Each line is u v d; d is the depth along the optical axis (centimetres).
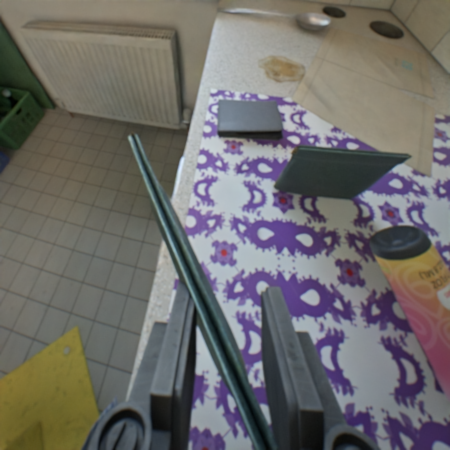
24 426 60.2
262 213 30.3
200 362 20.0
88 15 100.3
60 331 77.4
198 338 21.3
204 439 16.6
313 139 38.6
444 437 15.9
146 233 103.2
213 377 19.3
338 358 19.8
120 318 80.7
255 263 26.1
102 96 123.6
